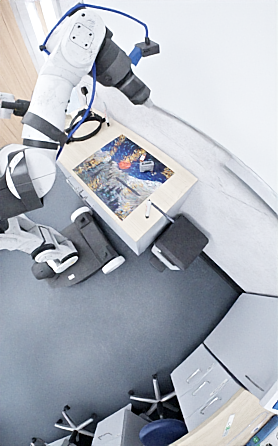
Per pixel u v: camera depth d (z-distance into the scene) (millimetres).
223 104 342
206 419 342
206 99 367
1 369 826
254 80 232
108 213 609
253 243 673
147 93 293
